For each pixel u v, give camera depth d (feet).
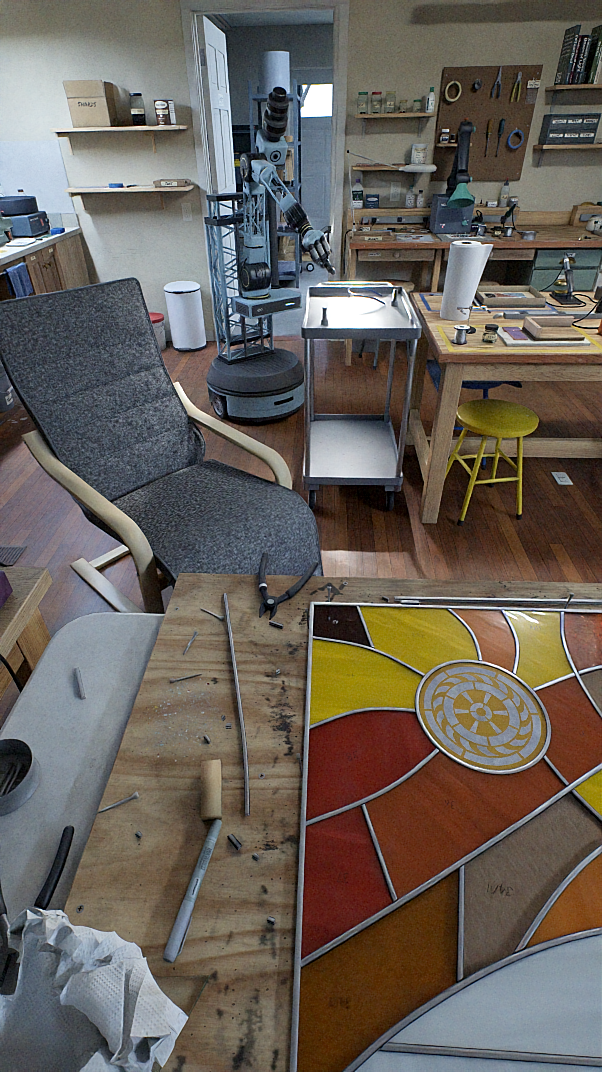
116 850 2.017
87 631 2.992
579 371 6.384
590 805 2.104
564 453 8.421
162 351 14.203
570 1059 1.531
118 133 12.131
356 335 6.437
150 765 2.286
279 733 2.397
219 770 2.177
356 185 12.286
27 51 11.352
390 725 2.405
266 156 8.833
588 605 3.005
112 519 5.258
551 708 2.462
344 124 11.772
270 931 1.805
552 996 1.648
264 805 2.143
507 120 11.543
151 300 14.314
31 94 11.790
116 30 11.073
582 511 8.016
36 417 5.972
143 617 3.071
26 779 2.201
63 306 5.985
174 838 2.048
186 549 5.299
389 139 11.926
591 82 10.712
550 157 11.964
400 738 2.353
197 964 1.736
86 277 13.830
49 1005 1.589
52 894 1.939
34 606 3.198
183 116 11.879
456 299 7.080
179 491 6.229
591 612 2.936
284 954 1.754
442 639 2.805
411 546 7.411
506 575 6.901
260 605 3.047
